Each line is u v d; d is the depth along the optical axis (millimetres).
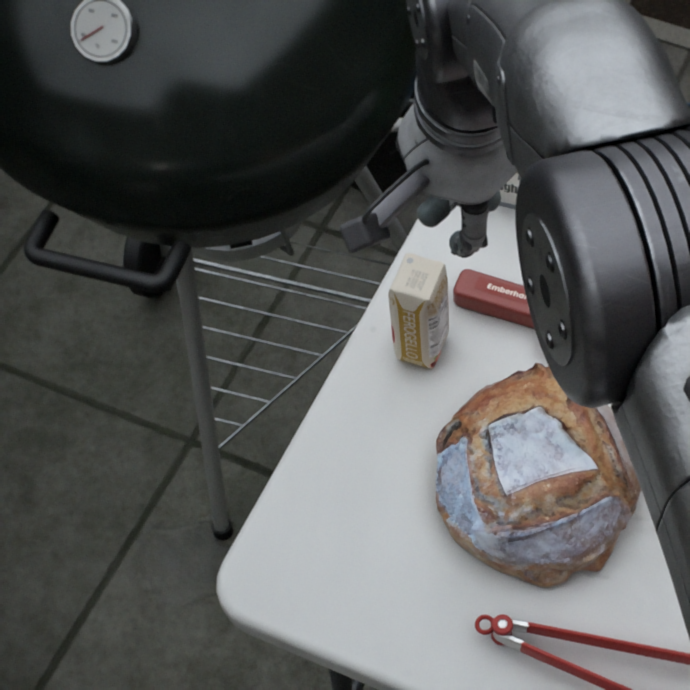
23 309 1882
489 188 687
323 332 1869
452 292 1034
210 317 1879
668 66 415
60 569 1676
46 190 1098
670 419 367
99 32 1020
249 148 1062
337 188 1184
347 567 913
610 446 889
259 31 1044
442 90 590
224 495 1636
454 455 901
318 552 918
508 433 882
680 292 366
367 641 885
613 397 391
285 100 1061
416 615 895
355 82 1098
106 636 1631
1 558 1683
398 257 1053
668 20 2195
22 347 1848
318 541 922
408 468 953
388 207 674
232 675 1607
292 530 926
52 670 1607
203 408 1488
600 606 900
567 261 366
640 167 373
